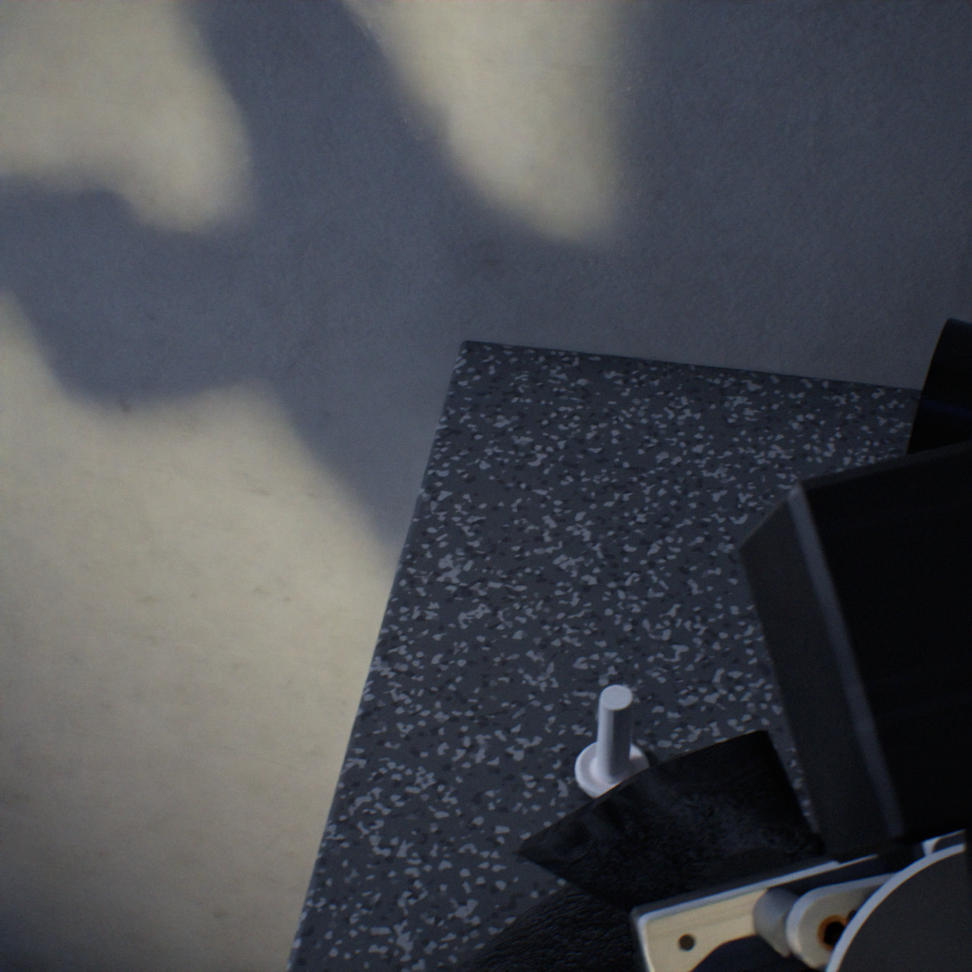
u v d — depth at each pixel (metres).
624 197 0.668
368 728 0.597
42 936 1.097
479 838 0.568
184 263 0.722
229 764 0.942
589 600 0.633
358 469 0.784
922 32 0.602
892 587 0.236
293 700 0.898
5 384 0.784
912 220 0.654
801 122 0.634
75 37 0.658
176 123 0.677
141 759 0.953
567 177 0.666
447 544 0.651
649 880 0.456
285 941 1.052
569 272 0.695
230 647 0.878
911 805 0.229
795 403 0.698
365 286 0.716
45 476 0.819
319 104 0.662
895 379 0.704
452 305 0.715
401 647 0.619
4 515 0.841
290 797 0.953
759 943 0.325
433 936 0.544
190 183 0.695
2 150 0.698
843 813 0.246
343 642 0.862
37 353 0.768
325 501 0.800
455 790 0.580
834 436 0.686
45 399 0.786
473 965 0.519
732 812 0.400
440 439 0.686
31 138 0.692
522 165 0.666
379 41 0.640
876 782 0.231
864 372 0.704
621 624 0.625
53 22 0.655
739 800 0.397
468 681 0.610
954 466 0.240
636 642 0.620
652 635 0.622
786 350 0.703
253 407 0.769
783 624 0.253
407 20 0.632
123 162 0.693
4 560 0.863
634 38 0.623
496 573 0.641
